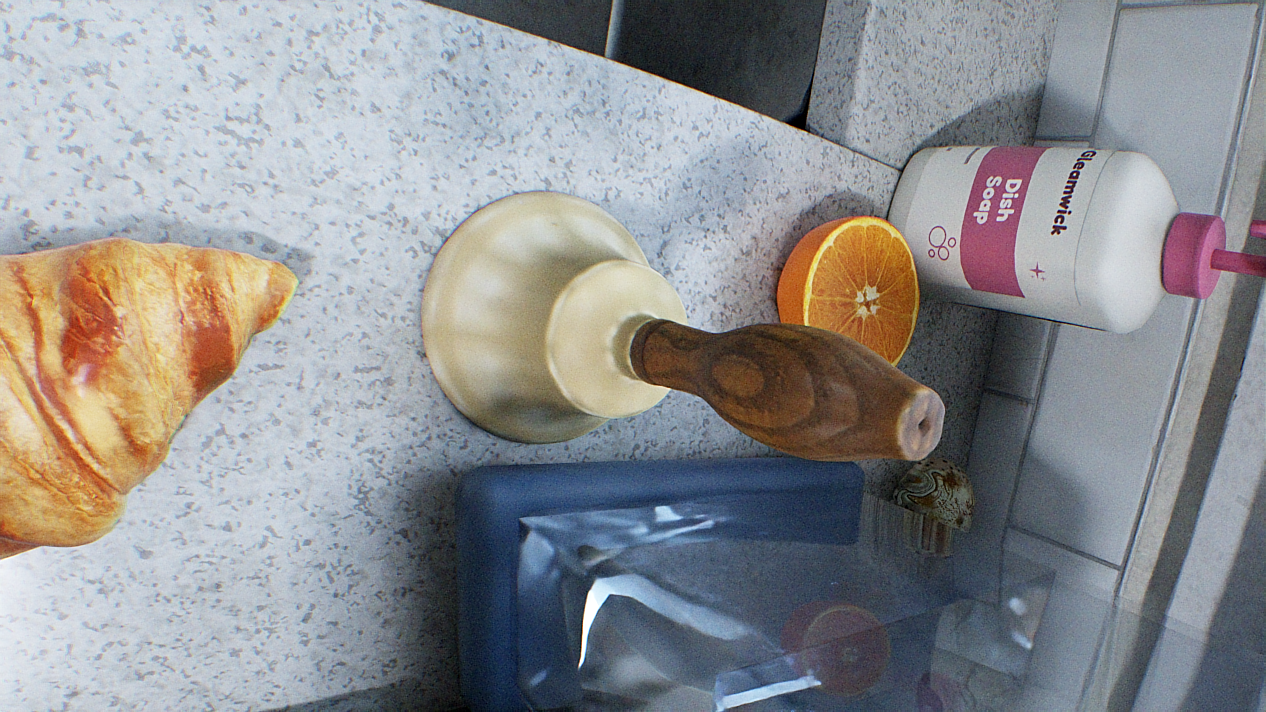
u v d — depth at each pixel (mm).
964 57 304
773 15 290
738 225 250
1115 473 372
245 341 134
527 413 198
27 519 98
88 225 110
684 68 333
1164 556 371
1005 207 264
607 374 171
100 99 103
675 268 237
